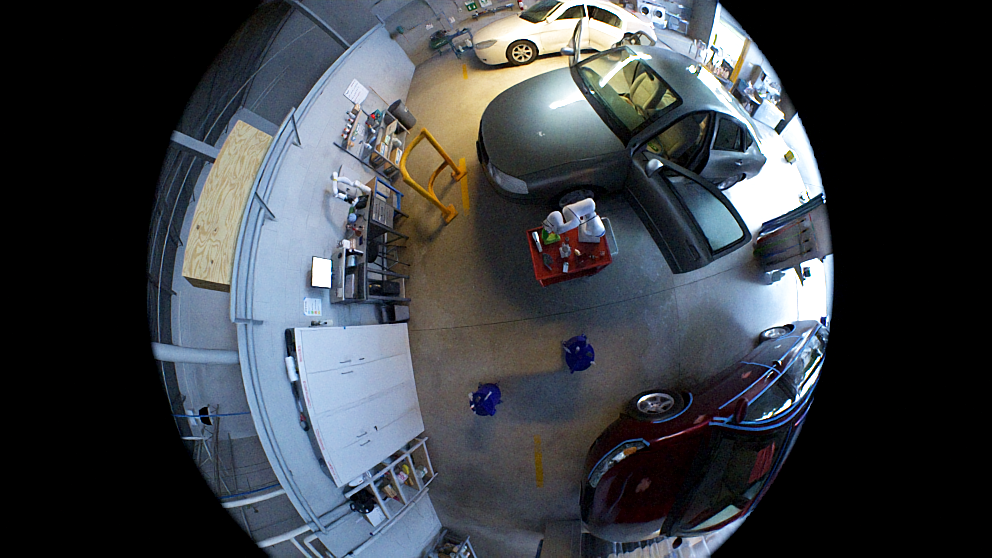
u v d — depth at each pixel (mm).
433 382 2669
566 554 815
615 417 1764
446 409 2544
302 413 1190
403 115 3309
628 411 1474
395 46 3399
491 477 2142
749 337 999
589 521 867
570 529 1302
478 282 2618
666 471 654
